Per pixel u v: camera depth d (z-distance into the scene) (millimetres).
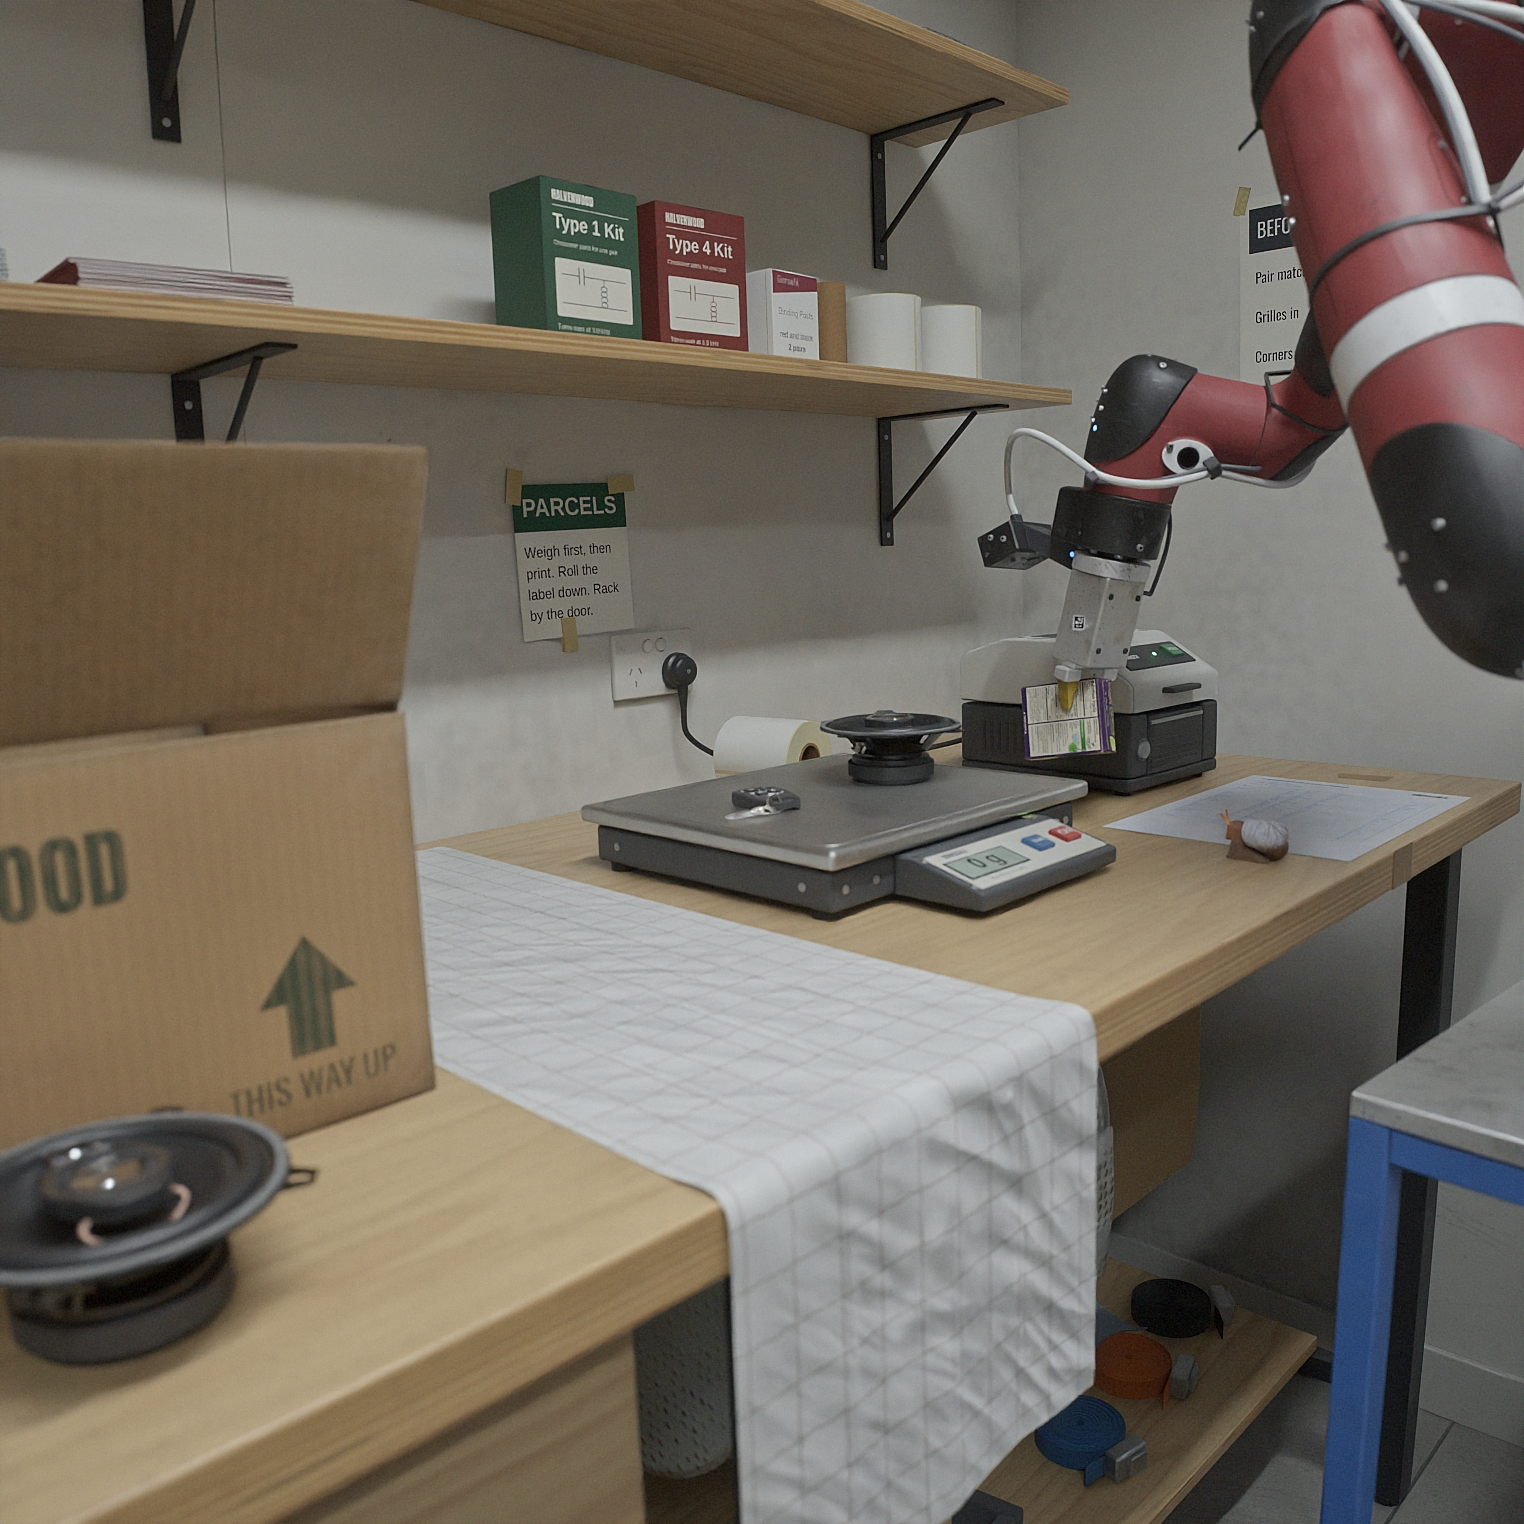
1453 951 1419
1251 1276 1869
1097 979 816
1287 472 1152
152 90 1029
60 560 501
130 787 555
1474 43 788
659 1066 702
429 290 1234
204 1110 590
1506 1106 731
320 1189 574
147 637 540
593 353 1084
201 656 561
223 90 1076
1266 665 1730
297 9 1113
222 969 591
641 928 961
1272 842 1075
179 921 575
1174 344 1756
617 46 1320
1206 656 1790
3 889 522
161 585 534
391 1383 443
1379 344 691
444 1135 626
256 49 1091
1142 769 1381
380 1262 512
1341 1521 800
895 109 1550
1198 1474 1341
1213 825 1230
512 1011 793
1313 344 1056
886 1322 636
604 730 1436
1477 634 658
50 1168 472
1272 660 1723
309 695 607
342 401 1183
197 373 1044
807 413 1616
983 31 1797
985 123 1612
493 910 1023
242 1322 472
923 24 1705
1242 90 1636
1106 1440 1358
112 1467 392
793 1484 598
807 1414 600
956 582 1864
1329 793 1358
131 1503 380
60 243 999
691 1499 1328
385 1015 654
